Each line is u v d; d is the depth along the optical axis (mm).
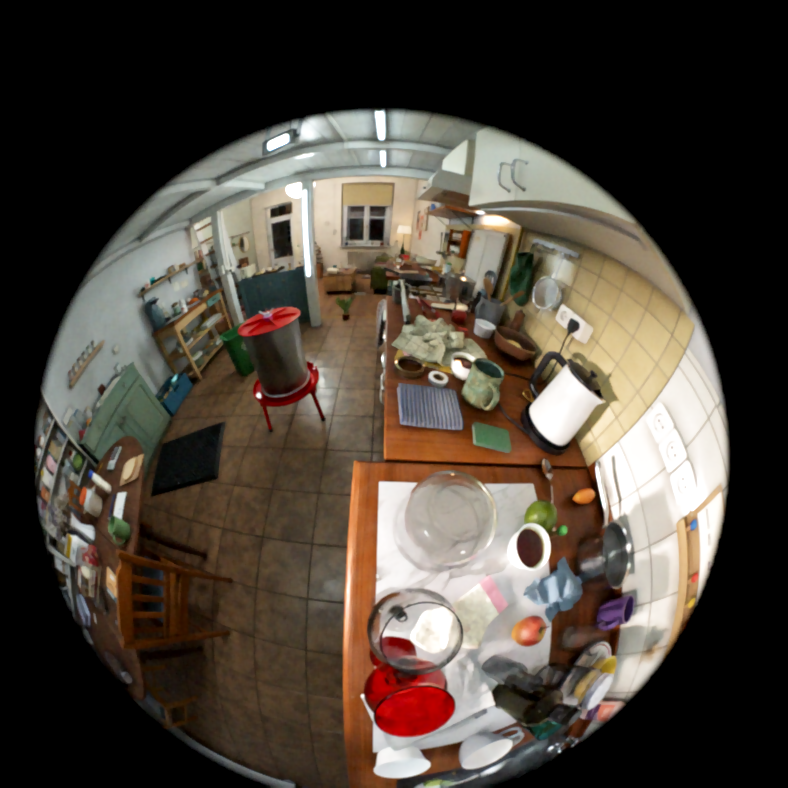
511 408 556
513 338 732
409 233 3379
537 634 208
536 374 489
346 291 3512
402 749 111
